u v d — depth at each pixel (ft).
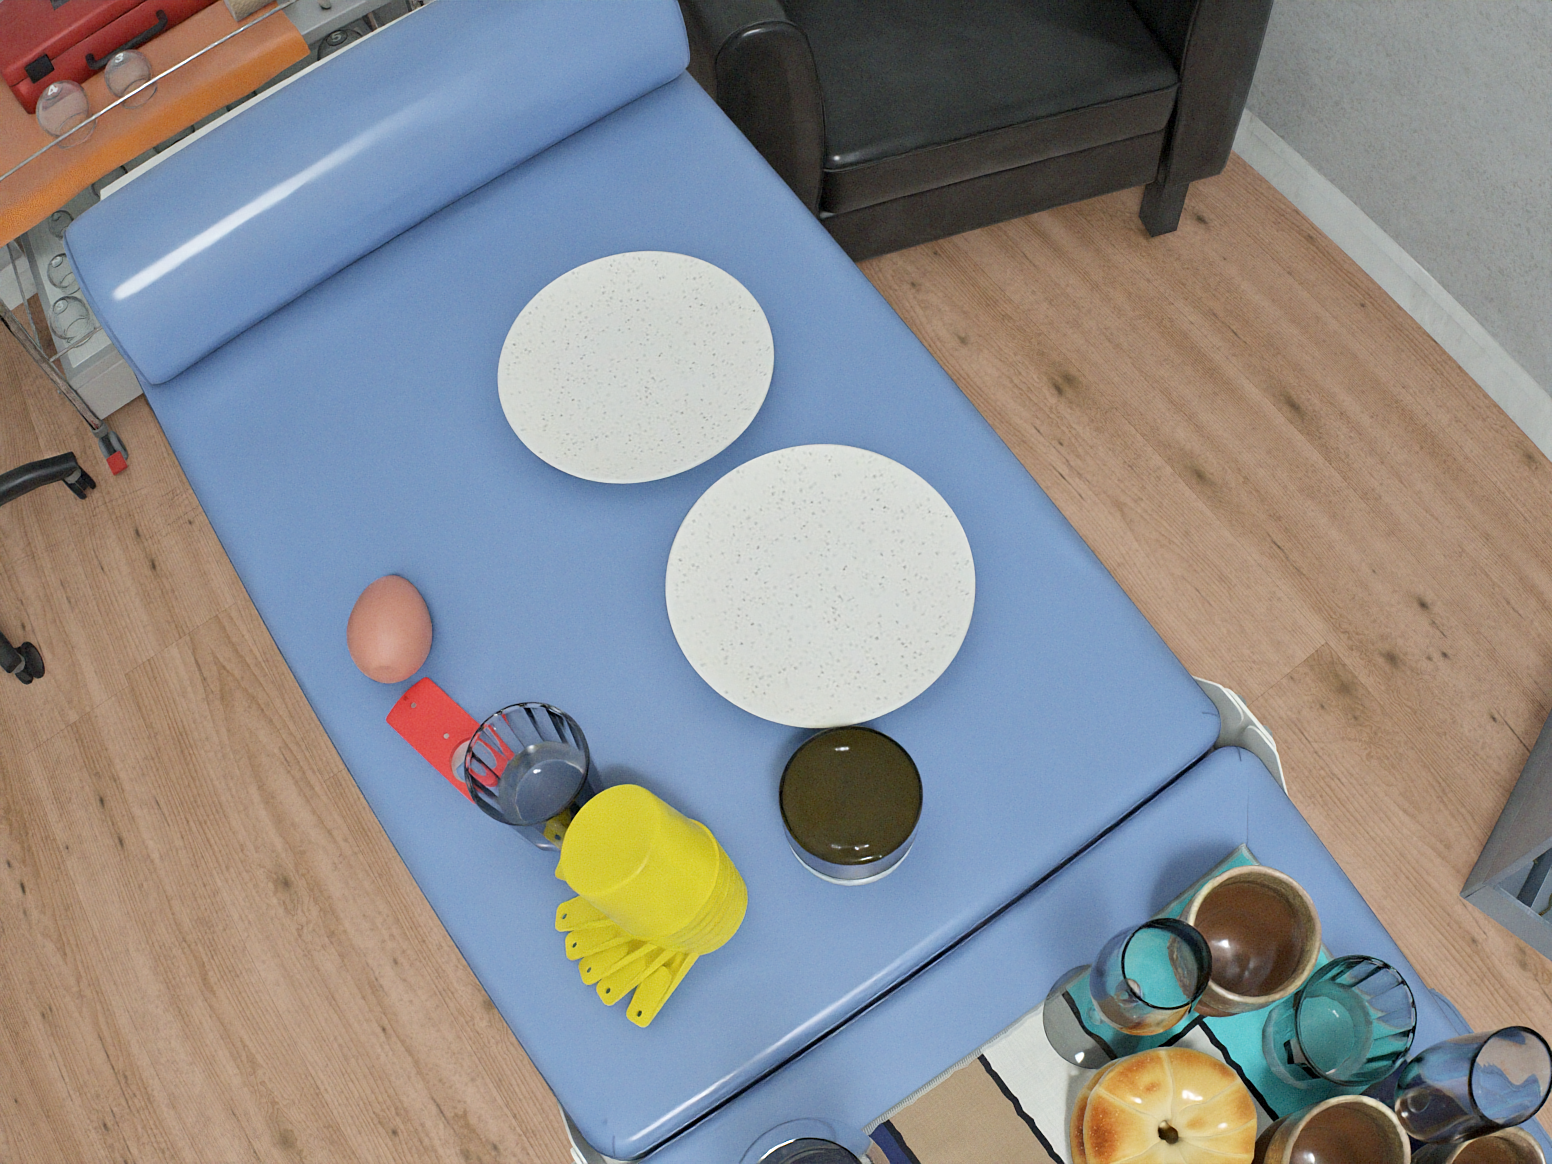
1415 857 4.844
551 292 3.343
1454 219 5.510
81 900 5.064
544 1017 2.594
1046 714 2.831
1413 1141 2.337
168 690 5.494
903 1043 2.533
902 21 5.311
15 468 5.596
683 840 2.420
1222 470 5.687
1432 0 4.863
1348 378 5.871
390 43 3.353
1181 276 6.181
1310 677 5.225
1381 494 5.587
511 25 3.366
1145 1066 2.262
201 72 4.932
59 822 5.229
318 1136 4.602
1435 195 5.538
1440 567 5.407
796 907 2.674
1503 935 4.657
